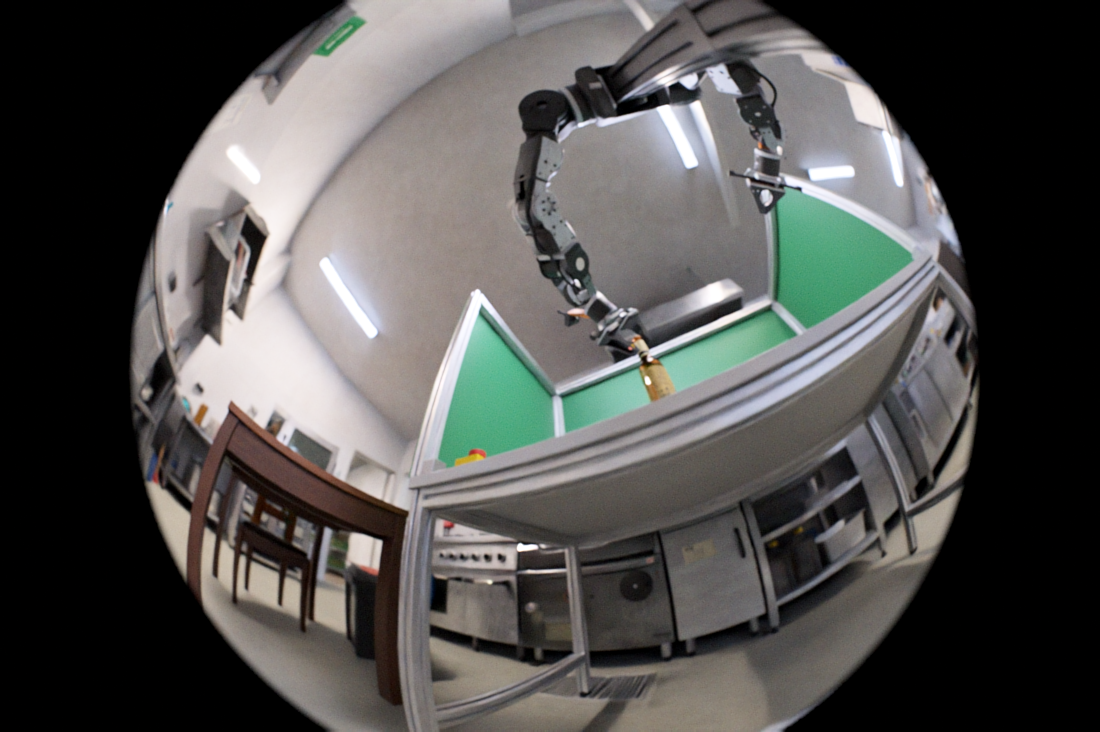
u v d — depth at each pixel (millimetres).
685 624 634
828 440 581
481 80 1225
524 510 567
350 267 2266
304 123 542
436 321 2686
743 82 126
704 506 753
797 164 1302
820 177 1233
